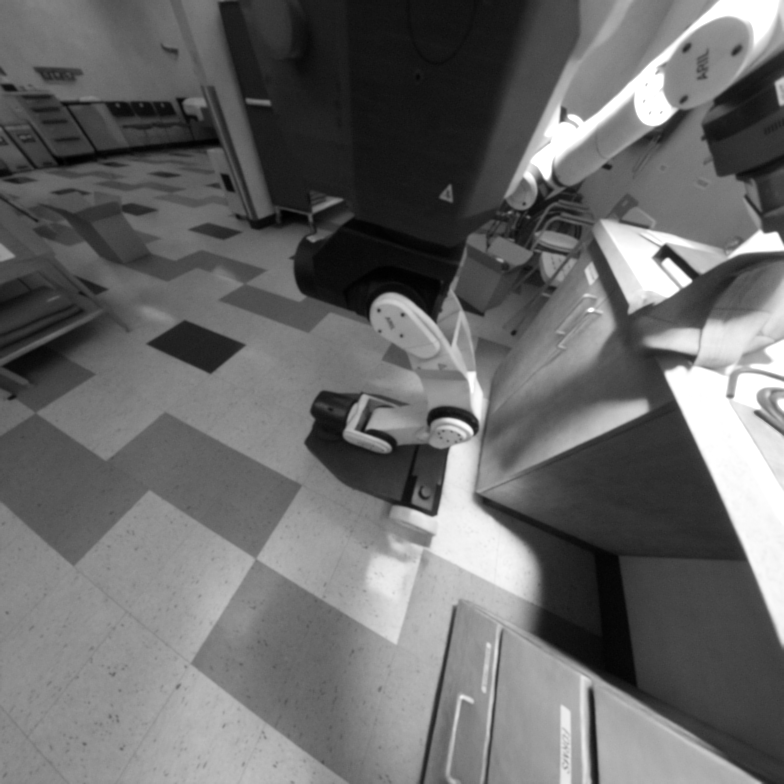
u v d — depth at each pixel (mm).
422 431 656
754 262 277
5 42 3179
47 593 717
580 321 586
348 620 744
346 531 897
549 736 296
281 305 1766
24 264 1007
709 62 181
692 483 414
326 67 167
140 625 696
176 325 1546
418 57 140
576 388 545
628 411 382
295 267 375
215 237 2438
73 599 715
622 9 117
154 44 4554
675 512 499
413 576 827
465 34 127
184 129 5551
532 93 147
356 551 860
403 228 252
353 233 290
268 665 669
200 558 811
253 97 1894
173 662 656
